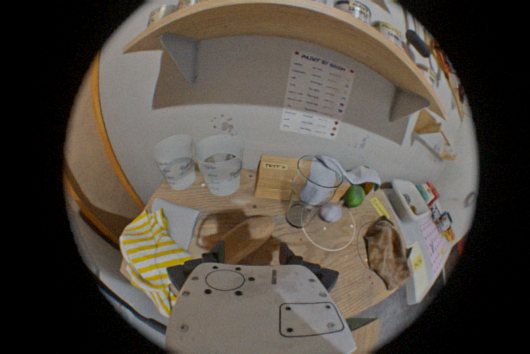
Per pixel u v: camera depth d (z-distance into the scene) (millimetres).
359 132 334
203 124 338
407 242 235
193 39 155
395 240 208
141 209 707
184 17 58
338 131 340
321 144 371
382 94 244
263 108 313
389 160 388
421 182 470
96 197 244
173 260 157
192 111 310
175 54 142
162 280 116
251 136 364
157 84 236
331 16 66
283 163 342
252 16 98
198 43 185
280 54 222
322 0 60
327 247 245
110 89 163
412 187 390
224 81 264
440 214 288
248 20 111
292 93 284
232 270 79
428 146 307
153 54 165
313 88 272
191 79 238
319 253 234
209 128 347
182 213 244
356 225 291
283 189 317
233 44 202
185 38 135
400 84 172
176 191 305
